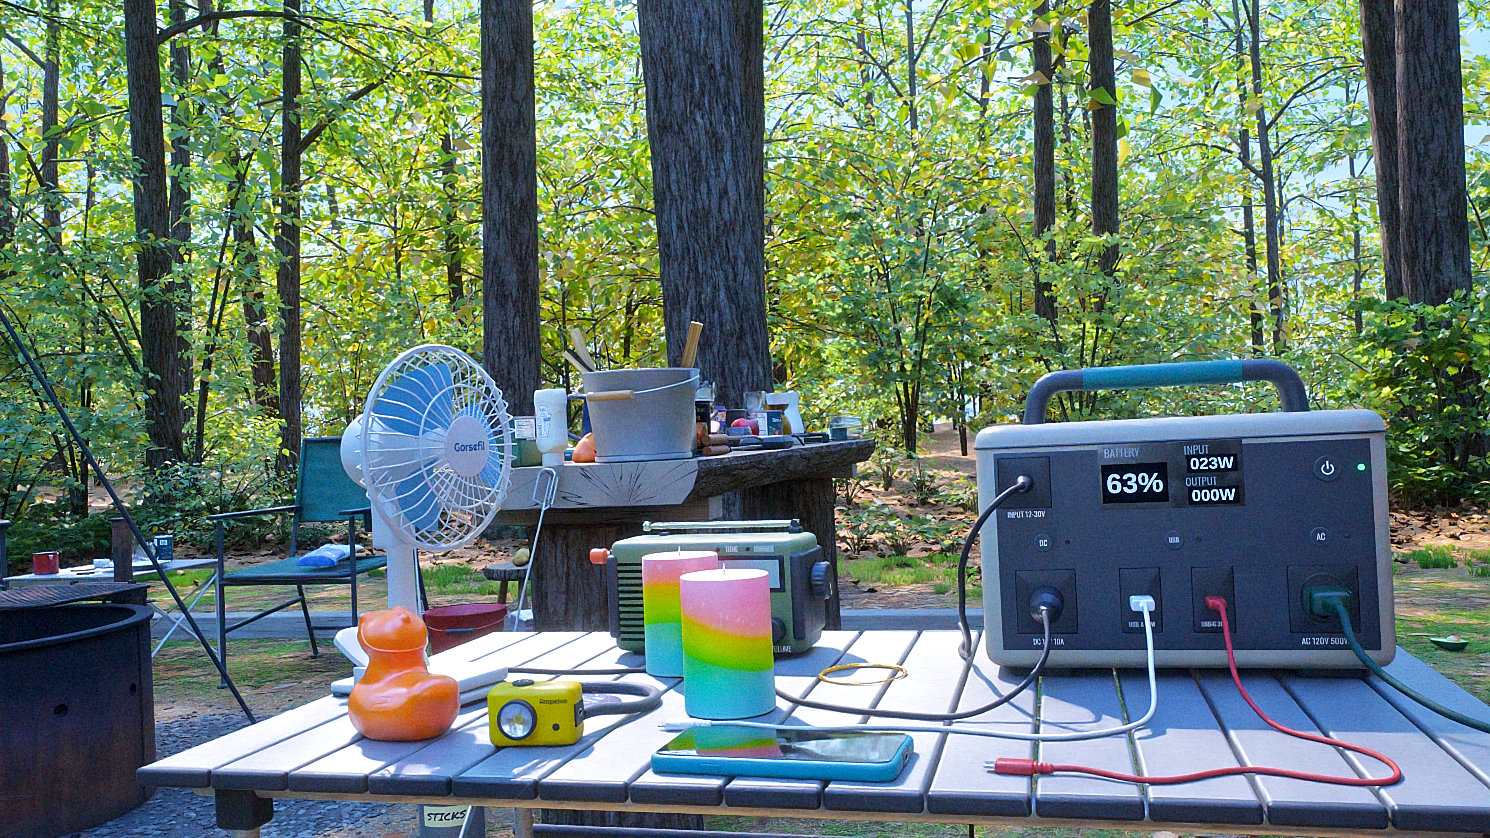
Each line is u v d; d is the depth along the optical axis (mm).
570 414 34675
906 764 714
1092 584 912
